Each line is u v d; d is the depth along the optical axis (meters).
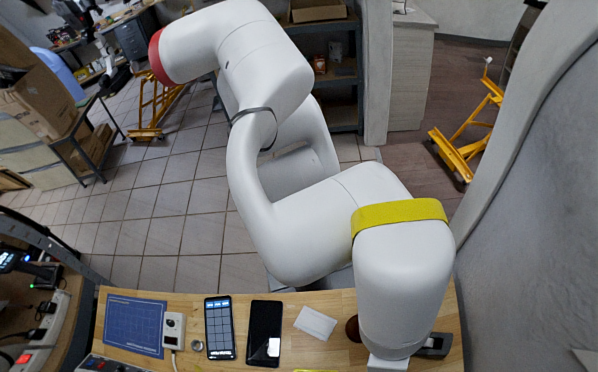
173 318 0.628
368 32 1.316
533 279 0.304
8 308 0.666
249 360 0.569
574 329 0.240
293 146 2.126
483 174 0.452
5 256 0.572
